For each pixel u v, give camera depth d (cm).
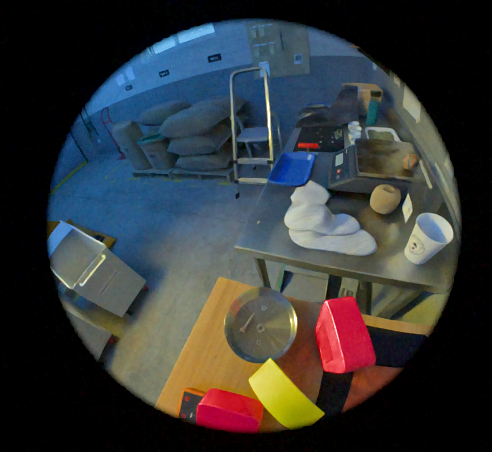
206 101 249.8
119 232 215.6
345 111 105.8
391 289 74.4
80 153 458.6
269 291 40.2
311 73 217.6
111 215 246.6
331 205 59.9
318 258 47.5
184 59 249.6
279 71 227.1
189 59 248.0
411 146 59.9
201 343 37.9
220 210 209.6
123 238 206.2
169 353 114.8
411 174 49.2
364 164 56.0
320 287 104.7
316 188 61.1
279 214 61.1
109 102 353.1
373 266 43.1
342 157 69.3
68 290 151.5
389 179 53.0
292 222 54.9
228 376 32.8
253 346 35.1
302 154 81.2
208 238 182.6
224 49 225.3
